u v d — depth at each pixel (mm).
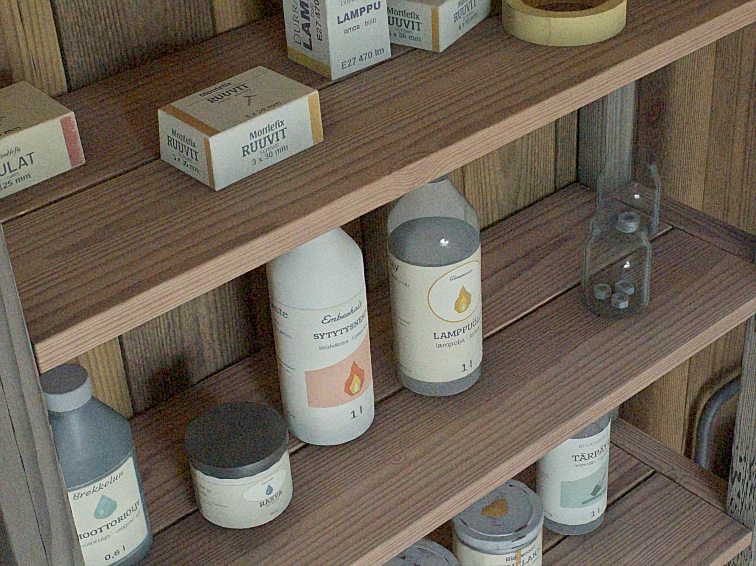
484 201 1571
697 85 1764
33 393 858
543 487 1660
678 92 1742
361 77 1135
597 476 1635
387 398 1347
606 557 1651
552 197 1633
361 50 1138
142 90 1137
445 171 1037
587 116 1604
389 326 1437
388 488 1233
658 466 1777
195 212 970
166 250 931
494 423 1299
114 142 1064
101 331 879
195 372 1377
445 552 1492
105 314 875
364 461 1265
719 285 1465
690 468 1771
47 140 1009
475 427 1296
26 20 1098
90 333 873
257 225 951
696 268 1494
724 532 1674
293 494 1234
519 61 1143
